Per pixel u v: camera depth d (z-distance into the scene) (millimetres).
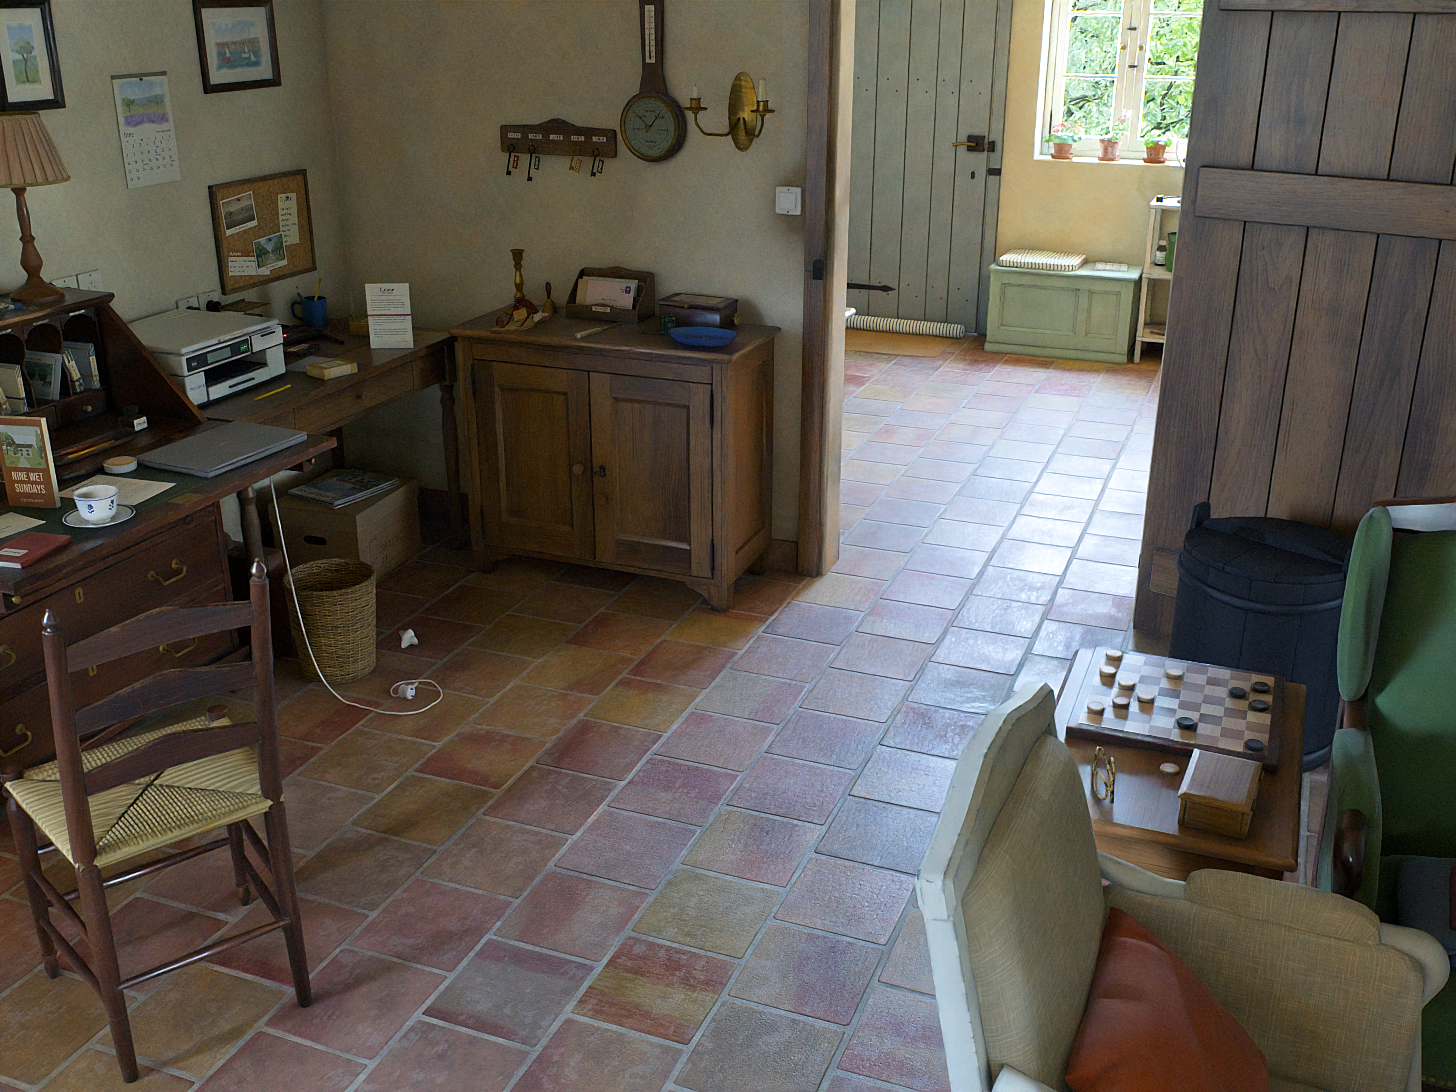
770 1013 2711
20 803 2597
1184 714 2474
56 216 3786
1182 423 4011
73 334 3721
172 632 2312
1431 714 2458
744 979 2803
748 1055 2606
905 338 7788
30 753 3291
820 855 3203
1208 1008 1871
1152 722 2447
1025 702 1913
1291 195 3642
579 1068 2573
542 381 4368
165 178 4121
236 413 3779
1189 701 2518
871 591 4584
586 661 4108
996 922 1625
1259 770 2234
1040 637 4267
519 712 3822
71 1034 2652
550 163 4557
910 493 5460
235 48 4312
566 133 4482
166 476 3270
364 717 3793
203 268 4320
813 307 4364
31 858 2693
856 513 5254
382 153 4770
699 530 4343
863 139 7742
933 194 7704
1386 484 3730
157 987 2779
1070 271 7259
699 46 4250
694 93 4174
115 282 4006
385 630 4303
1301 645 3397
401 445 5151
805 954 2876
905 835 3276
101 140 3891
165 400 3692
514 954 2874
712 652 4164
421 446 5120
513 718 3791
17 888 3077
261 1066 2576
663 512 4380
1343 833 2153
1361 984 1936
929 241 7799
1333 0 3454
